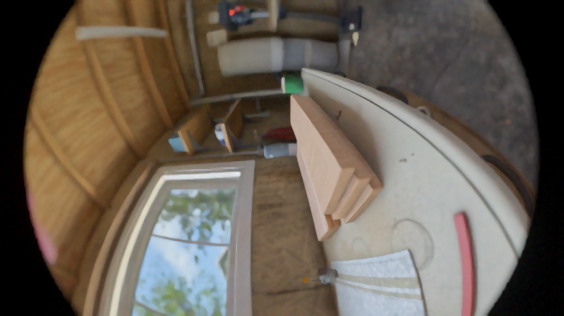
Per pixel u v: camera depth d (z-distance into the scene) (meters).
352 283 0.214
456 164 0.063
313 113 0.336
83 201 0.308
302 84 0.559
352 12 0.916
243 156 0.921
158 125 1.244
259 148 0.908
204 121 1.123
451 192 0.066
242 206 0.610
